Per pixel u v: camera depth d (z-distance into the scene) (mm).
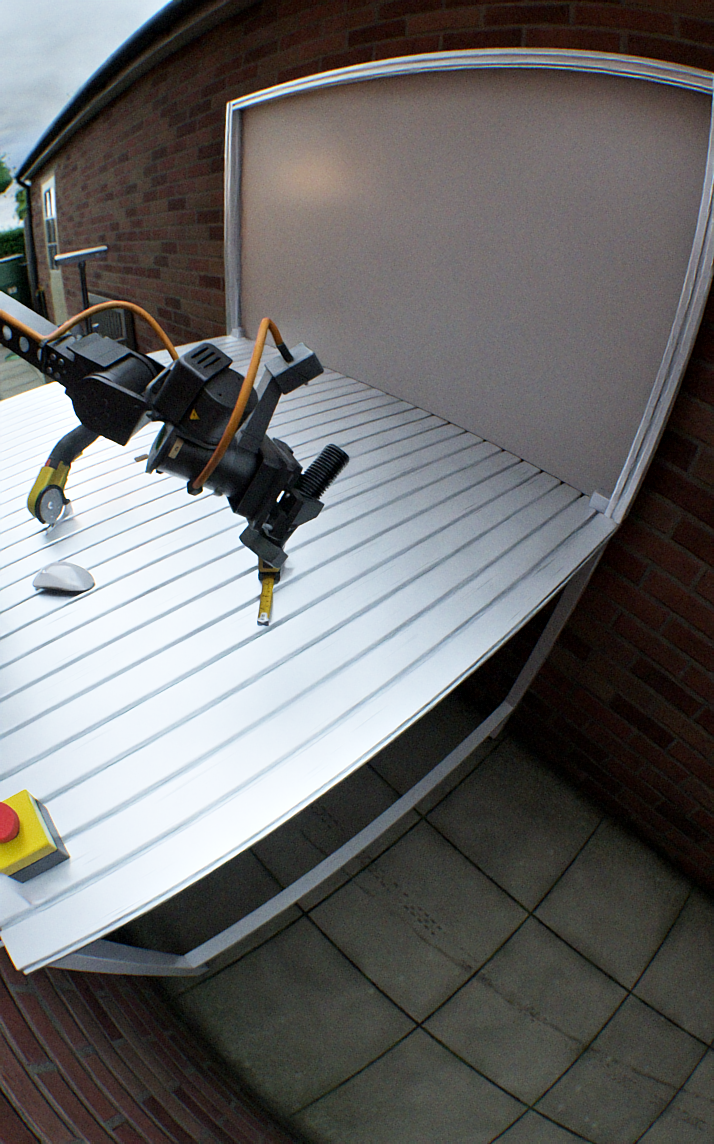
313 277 1262
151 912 1015
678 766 1016
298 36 796
